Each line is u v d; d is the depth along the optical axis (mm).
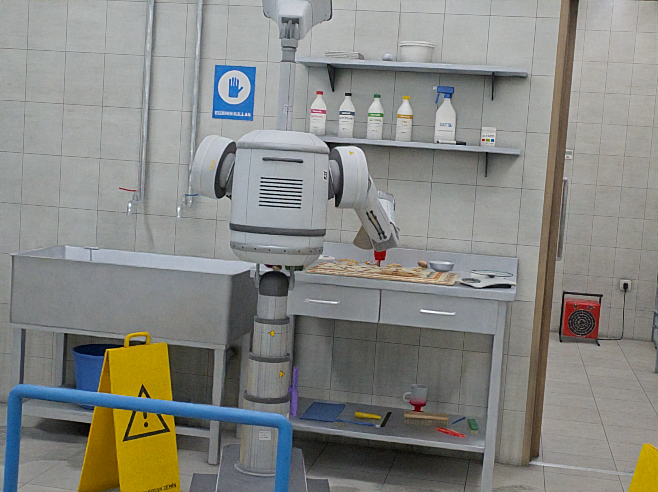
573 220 8216
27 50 4808
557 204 4532
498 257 4426
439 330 4521
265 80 4593
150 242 4758
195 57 4615
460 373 4517
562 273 8263
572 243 8230
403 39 4458
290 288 3372
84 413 4322
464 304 3886
